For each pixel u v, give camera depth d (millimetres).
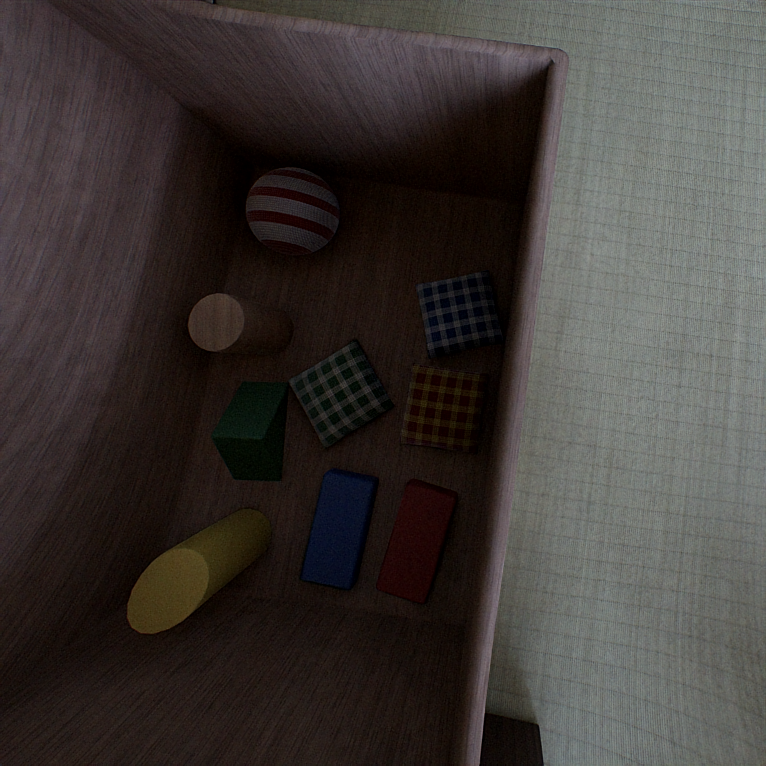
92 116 263
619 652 362
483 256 405
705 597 368
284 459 380
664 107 434
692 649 363
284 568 366
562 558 373
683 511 378
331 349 393
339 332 395
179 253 338
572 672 360
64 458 280
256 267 404
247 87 284
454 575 365
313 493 375
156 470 347
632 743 355
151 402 331
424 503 355
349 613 354
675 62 441
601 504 379
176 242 333
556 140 217
